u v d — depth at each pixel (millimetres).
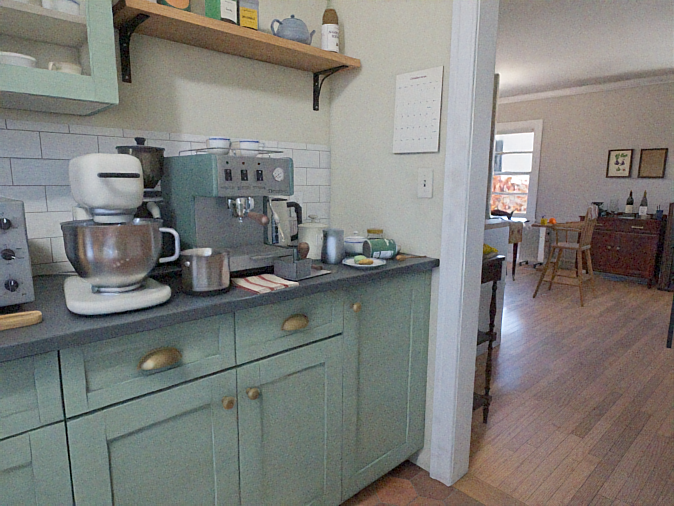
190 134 1591
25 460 847
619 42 3862
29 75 1012
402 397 1696
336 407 1433
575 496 1697
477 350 3040
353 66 1822
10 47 1205
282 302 1225
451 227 1607
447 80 1570
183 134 1574
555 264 4800
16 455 835
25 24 1104
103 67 1112
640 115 5276
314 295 1304
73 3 1137
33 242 1309
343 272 1405
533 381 2672
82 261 918
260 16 1731
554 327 3670
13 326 854
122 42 1402
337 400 1432
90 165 902
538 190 6259
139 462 1011
